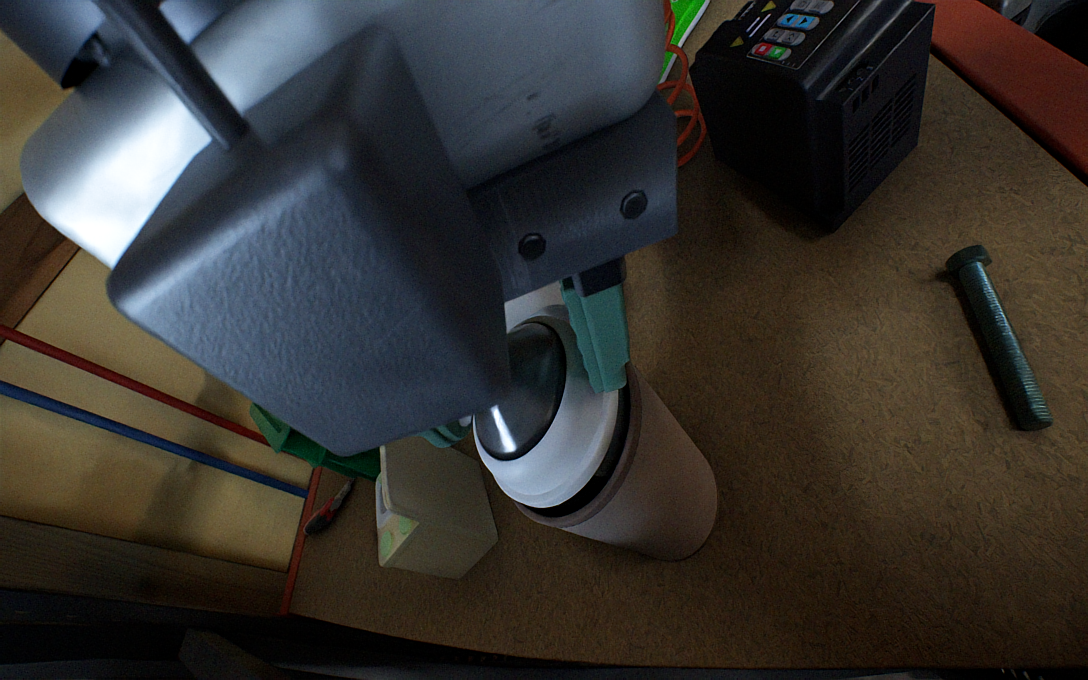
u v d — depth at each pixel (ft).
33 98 2.248
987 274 0.555
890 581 0.534
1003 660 0.422
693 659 0.682
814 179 0.758
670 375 0.973
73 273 2.253
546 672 1.638
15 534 1.560
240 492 2.817
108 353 2.323
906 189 0.726
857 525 0.592
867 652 0.520
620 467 0.429
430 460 1.105
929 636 0.480
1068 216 0.528
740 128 0.900
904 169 0.742
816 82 0.621
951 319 0.598
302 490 2.997
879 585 0.541
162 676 1.373
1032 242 0.551
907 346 0.633
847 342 0.709
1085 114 0.549
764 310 0.860
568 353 0.419
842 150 0.673
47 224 2.179
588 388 0.410
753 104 0.790
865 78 0.594
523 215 0.180
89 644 1.155
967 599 0.467
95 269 2.361
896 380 0.627
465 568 1.153
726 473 0.784
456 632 1.101
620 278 0.245
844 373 0.693
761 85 0.725
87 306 2.281
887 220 0.733
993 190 0.615
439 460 1.143
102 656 1.192
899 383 0.622
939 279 0.631
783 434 0.733
